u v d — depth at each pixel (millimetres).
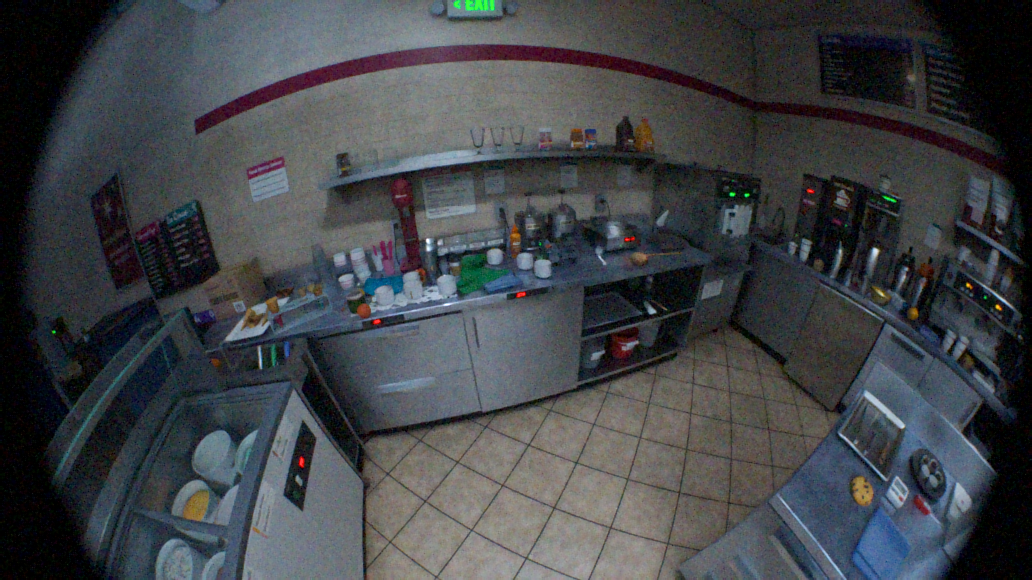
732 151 2176
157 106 669
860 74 821
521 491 1337
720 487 1171
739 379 1846
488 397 1642
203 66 744
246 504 440
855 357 1130
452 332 1380
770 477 1119
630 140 1710
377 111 1374
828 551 240
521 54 1434
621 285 2226
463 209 1807
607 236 1701
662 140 1955
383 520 1150
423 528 1137
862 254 1265
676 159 2063
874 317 983
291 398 859
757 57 1702
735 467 1250
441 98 1452
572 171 1893
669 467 1357
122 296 996
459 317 1355
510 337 1491
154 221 1000
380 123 1414
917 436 297
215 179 1143
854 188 1101
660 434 1565
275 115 1151
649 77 1686
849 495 316
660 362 2136
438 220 1795
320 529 710
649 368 2092
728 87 1852
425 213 1750
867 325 1038
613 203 2093
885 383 468
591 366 1928
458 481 1393
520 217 1723
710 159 2151
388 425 1535
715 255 1823
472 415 1791
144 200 892
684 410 1696
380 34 1144
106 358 703
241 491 467
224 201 1232
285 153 1284
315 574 543
